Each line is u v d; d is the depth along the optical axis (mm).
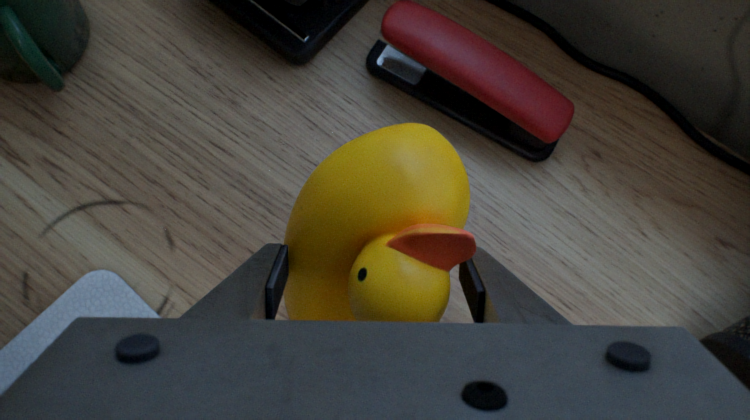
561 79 463
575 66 468
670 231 431
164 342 92
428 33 399
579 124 453
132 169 419
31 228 402
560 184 437
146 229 407
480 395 78
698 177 446
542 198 432
